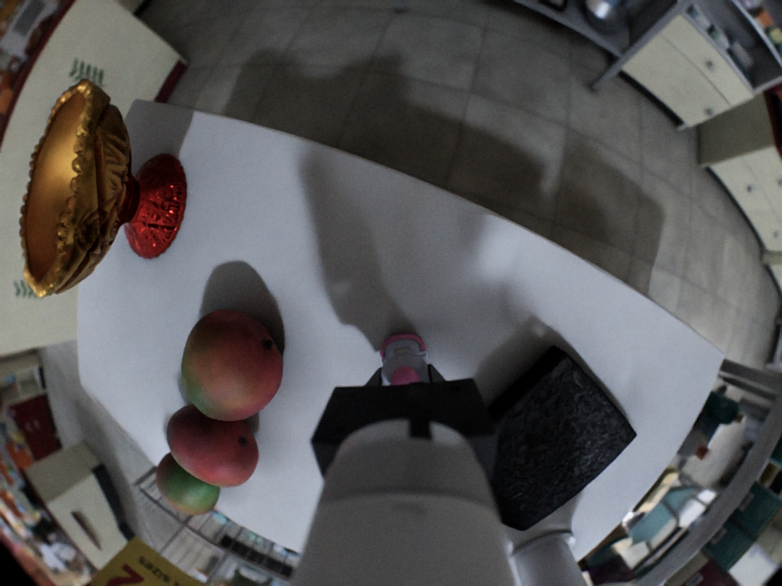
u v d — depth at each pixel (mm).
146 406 274
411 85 999
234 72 1029
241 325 206
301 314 259
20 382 860
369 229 255
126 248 269
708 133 834
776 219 592
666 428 243
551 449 224
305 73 1015
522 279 250
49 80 293
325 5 1004
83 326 279
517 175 990
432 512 61
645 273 971
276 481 266
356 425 130
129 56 641
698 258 950
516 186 991
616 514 248
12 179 300
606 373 247
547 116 978
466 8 977
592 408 221
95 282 274
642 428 245
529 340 251
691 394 240
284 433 263
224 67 1031
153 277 267
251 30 1022
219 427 206
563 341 249
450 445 97
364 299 256
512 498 226
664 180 954
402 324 255
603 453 221
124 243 269
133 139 266
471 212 251
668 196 955
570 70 964
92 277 275
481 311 252
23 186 375
